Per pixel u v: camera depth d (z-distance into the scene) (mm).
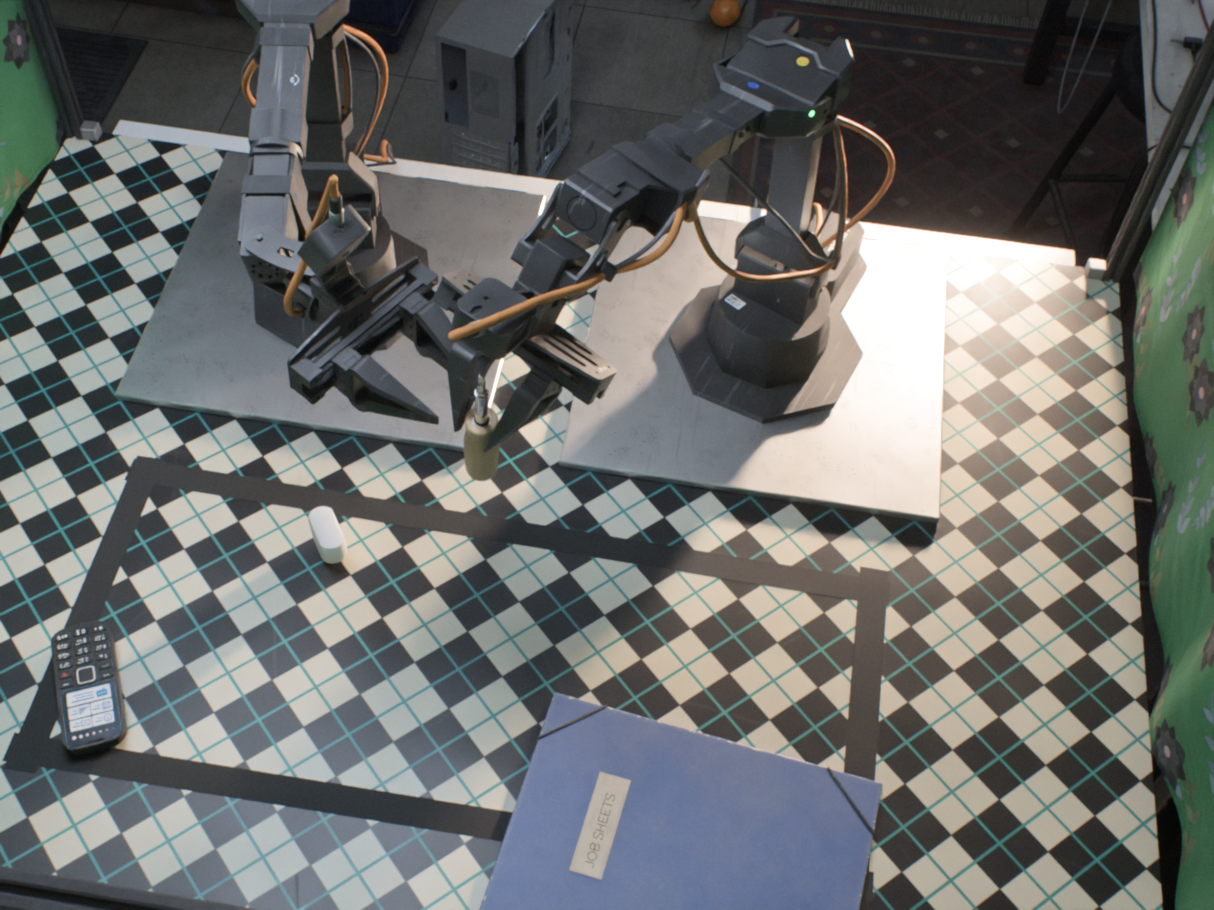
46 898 720
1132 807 1383
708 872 1322
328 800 1360
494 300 1051
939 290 1755
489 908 1297
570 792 1363
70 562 1504
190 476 1572
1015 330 1735
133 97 3116
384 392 1171
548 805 1355
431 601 1490
